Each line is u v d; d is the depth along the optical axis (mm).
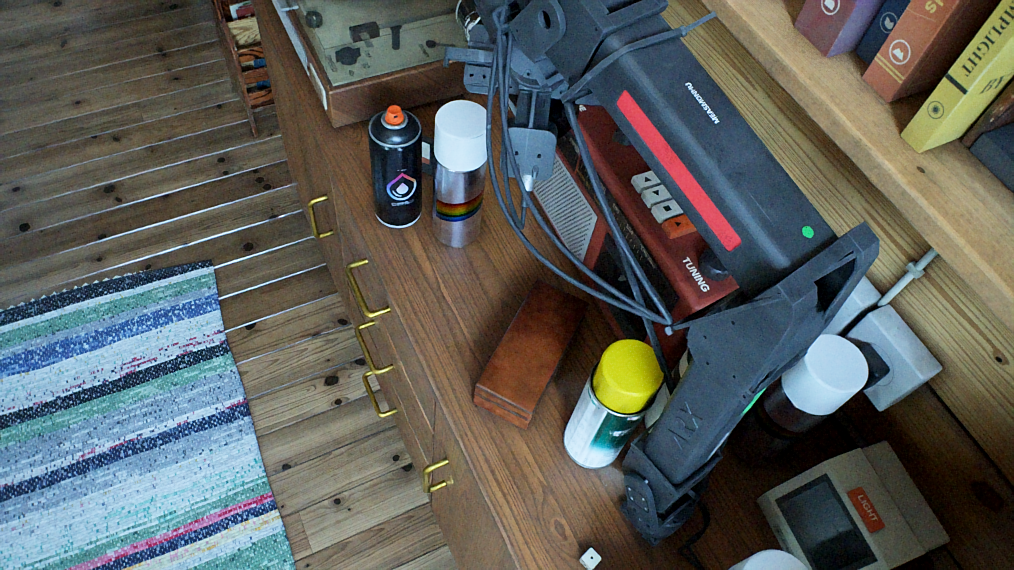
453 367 865
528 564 748
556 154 898
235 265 1781
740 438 815
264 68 1860
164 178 1910
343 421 1587
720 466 827
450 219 911
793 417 721
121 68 2121
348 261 1253
